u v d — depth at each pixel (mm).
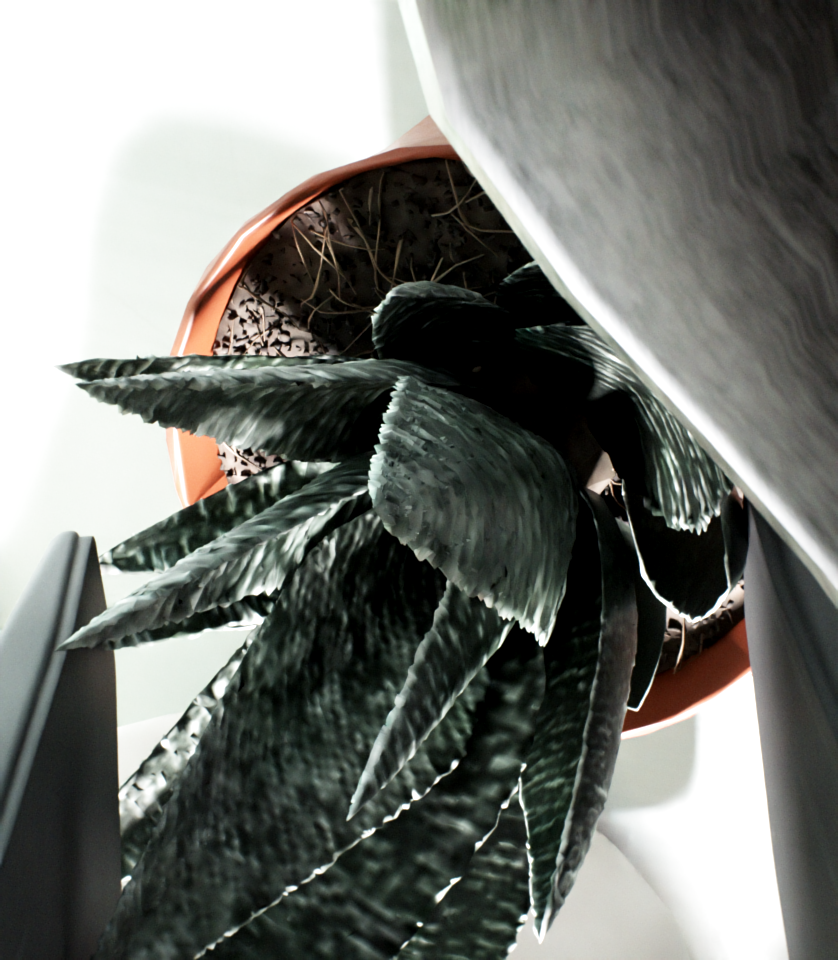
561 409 179
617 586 164
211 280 180
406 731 149
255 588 156
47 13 222
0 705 147
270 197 226
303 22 216
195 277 233
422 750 169
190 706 175
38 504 253
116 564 178
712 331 56
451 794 171
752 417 56
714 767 249
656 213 56
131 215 231
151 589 137
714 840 254
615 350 54
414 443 137
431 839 170
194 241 231
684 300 56
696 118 59
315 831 162
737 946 261
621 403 170
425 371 163
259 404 155
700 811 252
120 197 230
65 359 242
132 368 165
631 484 173
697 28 60
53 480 250
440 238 178
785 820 158
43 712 146
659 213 56
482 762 172
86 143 228
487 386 175
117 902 150
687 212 57
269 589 158
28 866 139
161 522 177
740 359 56
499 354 179
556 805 166
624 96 57
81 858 154
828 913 146
